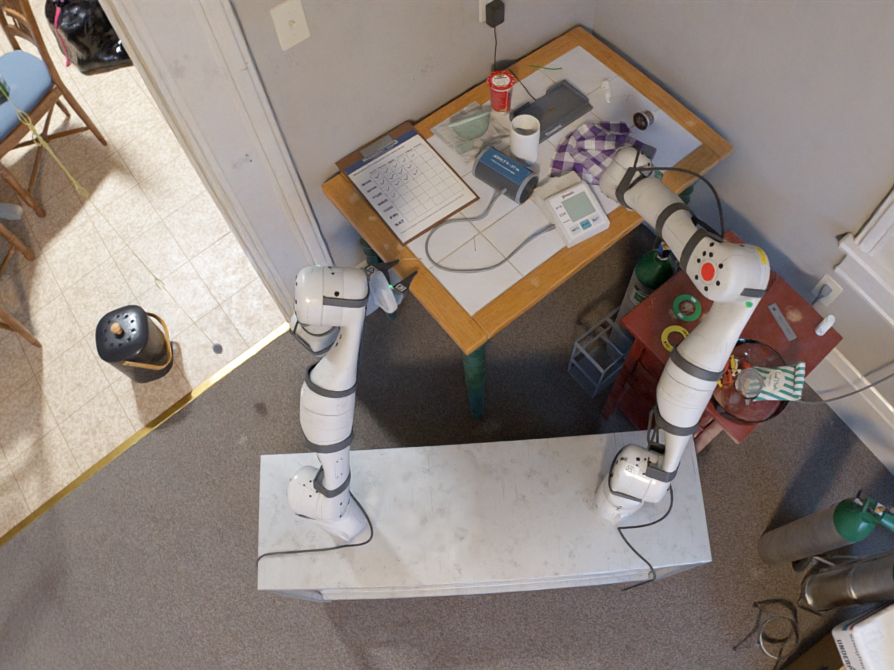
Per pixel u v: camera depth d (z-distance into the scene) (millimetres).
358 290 1030
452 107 1818
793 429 2162
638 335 1605
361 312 1043
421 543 1508
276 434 2269
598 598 2000
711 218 2173
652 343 1594
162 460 2254
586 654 1936
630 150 1218
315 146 1679
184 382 2364
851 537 1488
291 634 2008
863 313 1816
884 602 1553
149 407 2334
